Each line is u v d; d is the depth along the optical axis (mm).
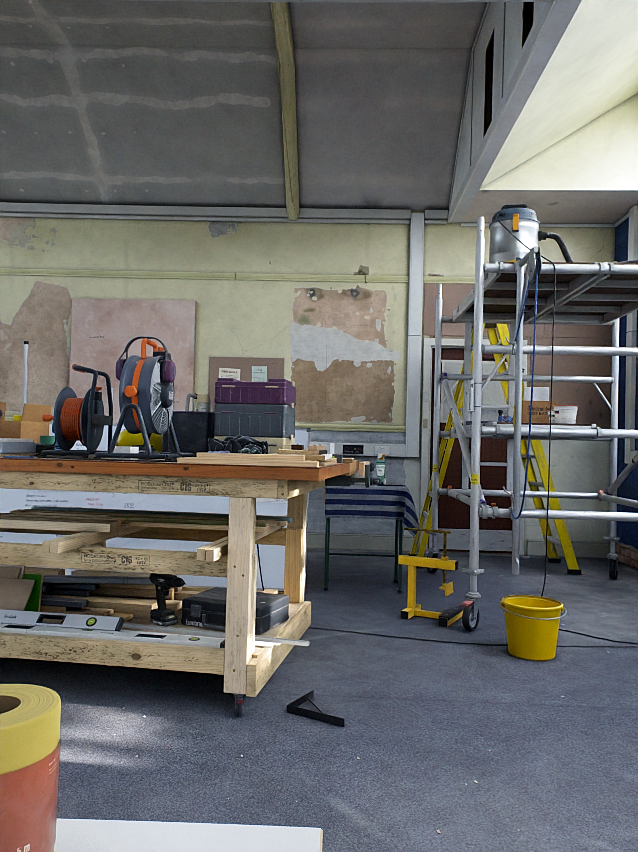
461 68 5997
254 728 2597
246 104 6290
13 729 425
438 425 5793
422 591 5063
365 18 5499
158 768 2274
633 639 3962
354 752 2420
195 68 6084
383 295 6993
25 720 433
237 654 2711
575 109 5384
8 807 423
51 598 3306
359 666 3337
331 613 4345
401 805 2081
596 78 4927
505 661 3480
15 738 425
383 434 6955
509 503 6930
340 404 6977
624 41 4511
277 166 6710
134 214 7052
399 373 6966
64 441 3225
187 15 5525
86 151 6685
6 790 422
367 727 2632
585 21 3805
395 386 6964
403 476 6937
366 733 2578
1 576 3226
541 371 6909
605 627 4204
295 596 3675
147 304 6994
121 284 7084
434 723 2687
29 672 3162
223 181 6848
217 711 2750
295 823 1970
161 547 5019
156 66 6087
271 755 2381
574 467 6884
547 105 4863
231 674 2712
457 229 6986
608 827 2004
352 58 5971
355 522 6940
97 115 6426
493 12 5077
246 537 2719
